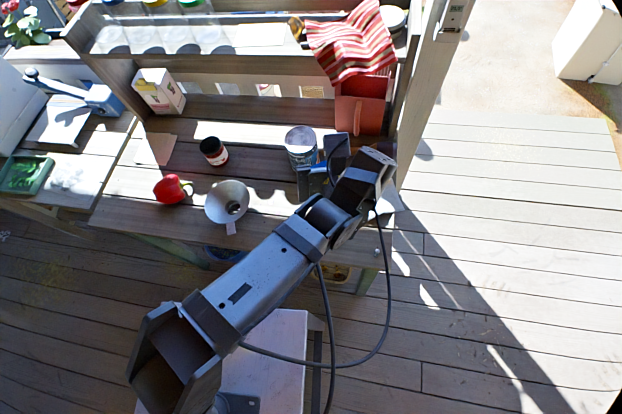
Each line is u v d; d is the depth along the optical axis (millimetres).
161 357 291
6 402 1371
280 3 682
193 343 269
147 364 285
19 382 1423
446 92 1842
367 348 1293
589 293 1271
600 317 1227
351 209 415
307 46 645
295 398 581
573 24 1670
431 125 1746
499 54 1923
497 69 1871
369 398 1212
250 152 900
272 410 577
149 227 832
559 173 1520
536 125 1660
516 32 1990
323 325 1247
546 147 1593
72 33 727
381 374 1244
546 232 1406
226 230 798
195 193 862
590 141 1575
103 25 795
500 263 1373
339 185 420
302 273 336
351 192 413
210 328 263
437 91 829
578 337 1208
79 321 1506
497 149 1624
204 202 769
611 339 1186
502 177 1550
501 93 1787
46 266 1668
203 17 751
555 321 1244
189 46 706
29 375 1418
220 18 740
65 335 1483
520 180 1532
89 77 1076
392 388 1217
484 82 1839
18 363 1450
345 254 730
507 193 1510
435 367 1230
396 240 1482
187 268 1557
